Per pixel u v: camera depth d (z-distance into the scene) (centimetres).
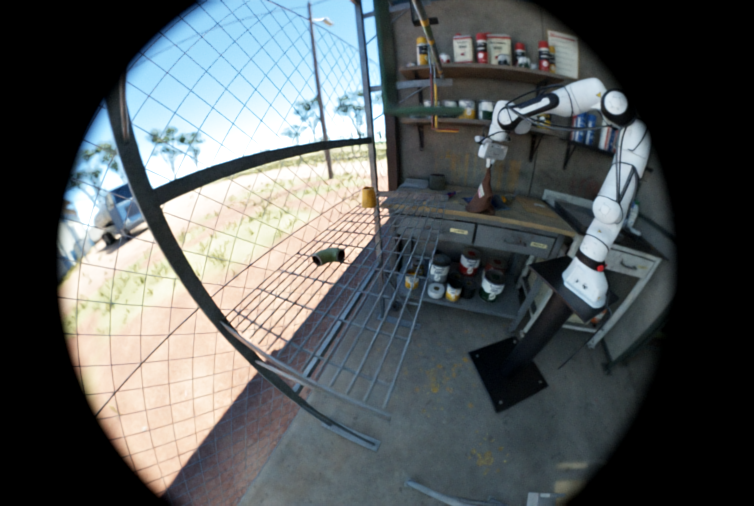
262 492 54.9
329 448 78.4
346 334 135.6
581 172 83.4
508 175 112.9
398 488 59.5
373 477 65.2
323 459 73.3
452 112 14.0
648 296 51.2
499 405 83.8
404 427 85.7
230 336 33.9
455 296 129.8
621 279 78.6
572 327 94.9
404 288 150.0
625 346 62.5
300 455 74.5
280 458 72.0
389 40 12.4
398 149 134.9
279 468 67.3
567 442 52.6
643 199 55.7
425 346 127.5
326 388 21.5
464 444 72.3
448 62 74.5
